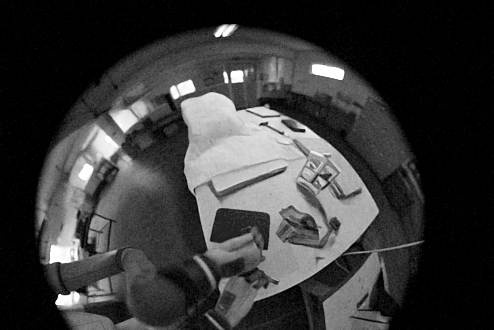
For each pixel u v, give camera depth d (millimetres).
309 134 565
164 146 2452
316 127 1815
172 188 1597
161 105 1844
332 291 242
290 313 723
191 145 530
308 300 521
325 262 284
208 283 105
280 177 446
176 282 93
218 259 134
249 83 1809
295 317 686
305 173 348
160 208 1493
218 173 449
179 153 2014
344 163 358
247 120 747
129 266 117
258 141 489
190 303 97
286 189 419
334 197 361
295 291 811
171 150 2190
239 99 2501
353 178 315
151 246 1280
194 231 1245
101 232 1700
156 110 1932
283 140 528
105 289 1109
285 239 344
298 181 412
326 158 224
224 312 129
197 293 101
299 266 305
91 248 1549
